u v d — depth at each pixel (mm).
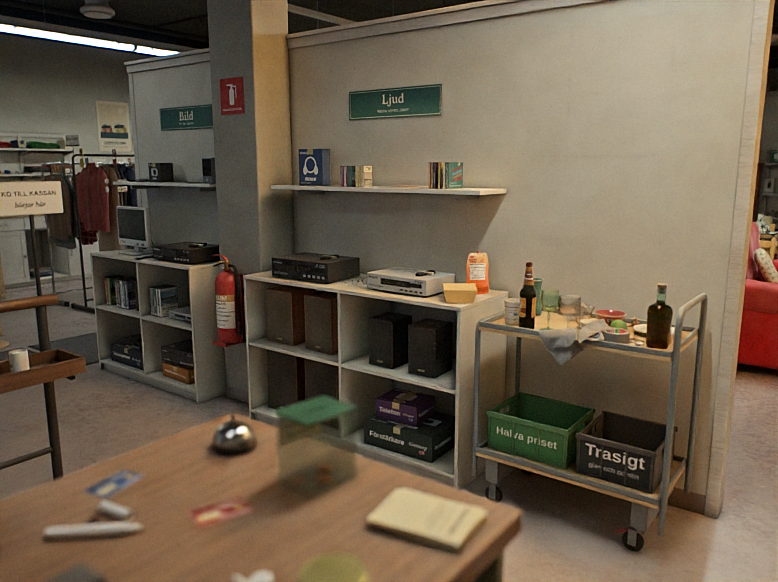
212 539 949
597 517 2738
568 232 2925
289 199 3902
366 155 3547
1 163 8225
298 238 3955
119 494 1080
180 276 4514
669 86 2584
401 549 924
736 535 2604
